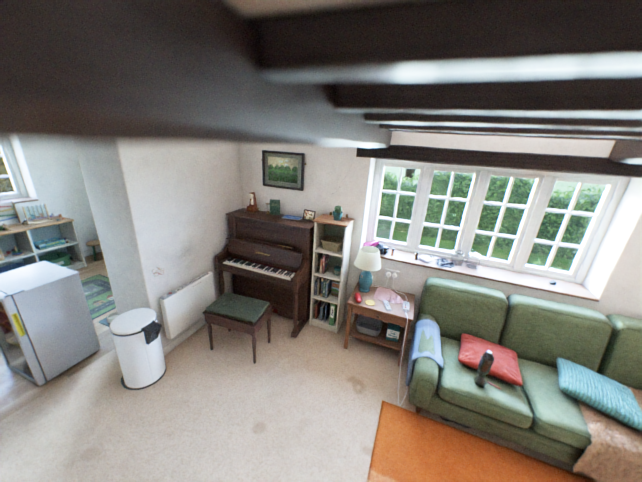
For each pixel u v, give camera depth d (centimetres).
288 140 67.3
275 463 174.2
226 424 195.8
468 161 222.6
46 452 173.2
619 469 156.1
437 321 244.4
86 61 25.7
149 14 29.7
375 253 253.9
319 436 191.6
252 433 190.9
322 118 81.8
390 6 38.3
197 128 40.1
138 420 195.1
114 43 27.4
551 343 215.4
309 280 289.3
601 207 222.5
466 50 36.6
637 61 32.7
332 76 47.8
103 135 29.4
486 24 35.2
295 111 64.6
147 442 181.7
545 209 236.9
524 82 69.9
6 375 224.1
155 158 210.5
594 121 103.1
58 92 24.2
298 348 271.2
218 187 281.7
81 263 399.1
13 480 158.9
